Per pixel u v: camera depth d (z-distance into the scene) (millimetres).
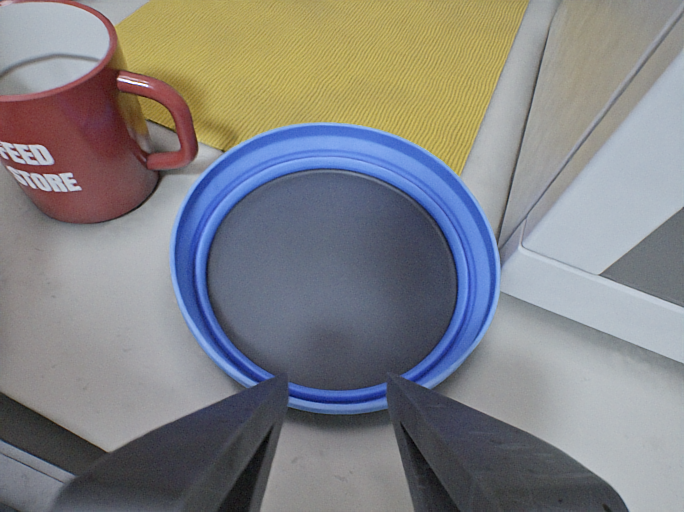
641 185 168
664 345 236
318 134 293
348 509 203
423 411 101
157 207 283
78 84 199
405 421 116
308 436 218
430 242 282
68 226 269
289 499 203
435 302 260
